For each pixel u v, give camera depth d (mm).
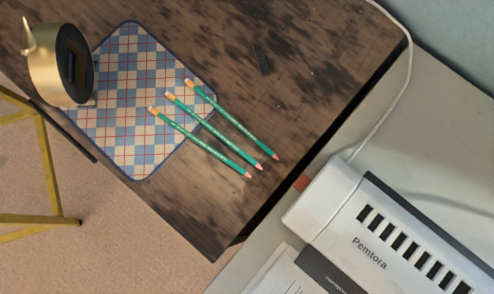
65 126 594
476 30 543
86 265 1273
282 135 579
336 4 620
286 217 515
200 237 553
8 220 936
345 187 506
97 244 1286
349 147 592
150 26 623
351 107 932
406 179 579
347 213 500
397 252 488
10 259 1286
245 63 605
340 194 504
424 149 588
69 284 1263
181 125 584
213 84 599
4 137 1373
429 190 575
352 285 519
